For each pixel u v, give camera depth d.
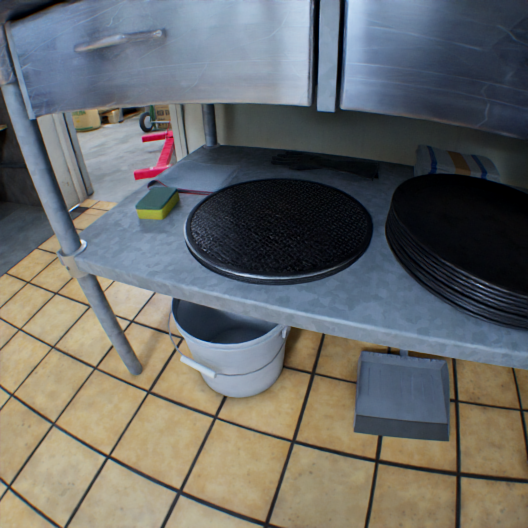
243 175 0.804
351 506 0.547
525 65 0.176
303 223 0.600
